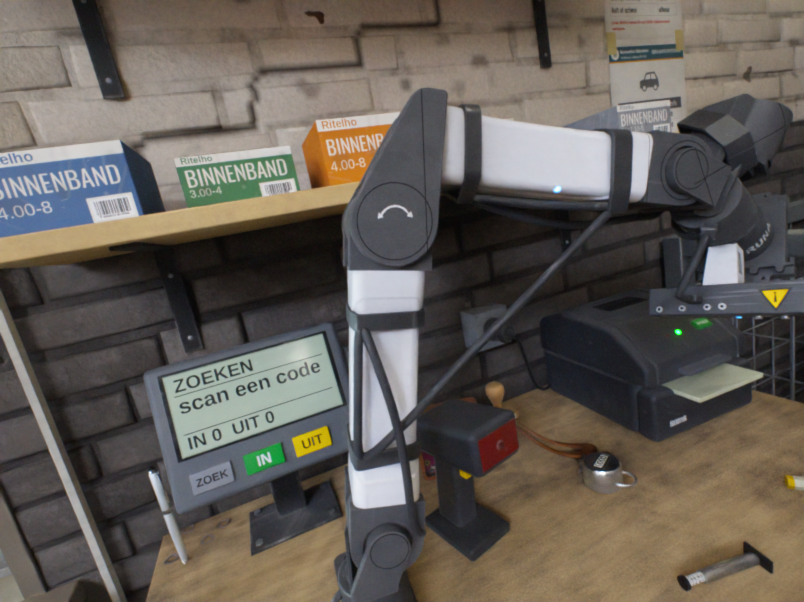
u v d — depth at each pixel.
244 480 0.478
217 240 0.581
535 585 0.401
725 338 0.590
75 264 0.522
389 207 0.282
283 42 0.578
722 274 0.395
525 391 0.813
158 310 0.562
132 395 0.566
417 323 0.317
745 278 0.427
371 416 0.328
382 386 0.301
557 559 0.425
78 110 0.504
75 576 0.565
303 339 0.525
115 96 0.511
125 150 0.386
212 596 0.464
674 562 0.397
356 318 0.299
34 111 0.490
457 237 0.720
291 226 0.613
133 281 0.548
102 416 0.552
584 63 0.772
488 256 0.748
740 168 0.359
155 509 0.593
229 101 0.562
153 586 0.496
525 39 0.720
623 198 0.332
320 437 0.507
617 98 0.808
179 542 0.517
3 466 0.524
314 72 0.599
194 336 0.576
